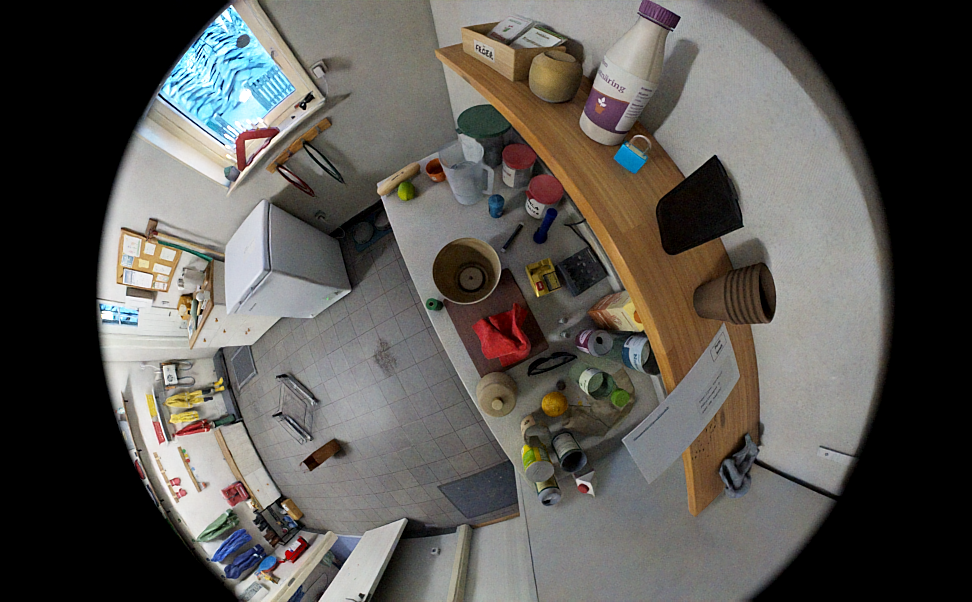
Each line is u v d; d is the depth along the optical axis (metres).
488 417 0.526
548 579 0.183
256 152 0.488
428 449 1.332
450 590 0.514
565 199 0.565
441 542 1.034
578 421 0.505
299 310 1.175
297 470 1.237
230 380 1.338
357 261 1.508
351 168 1.054
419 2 0.299
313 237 1.144
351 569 0.550
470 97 0.712
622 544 0.201
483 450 1.334
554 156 0.212
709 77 0.082
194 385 0.801
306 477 1.232
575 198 0.221
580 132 0.218
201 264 0.589
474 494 1.272
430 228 0.589
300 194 0.944
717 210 0.112
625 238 0.200
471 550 0.949
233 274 0.639
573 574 0.176
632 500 0.304
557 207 0.597
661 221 0.193
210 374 1.143
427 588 0.528
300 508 1.138
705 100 0.111
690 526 0.145
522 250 0.580
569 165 0.211
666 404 0.175
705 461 0.162
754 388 0.173
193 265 0.522
